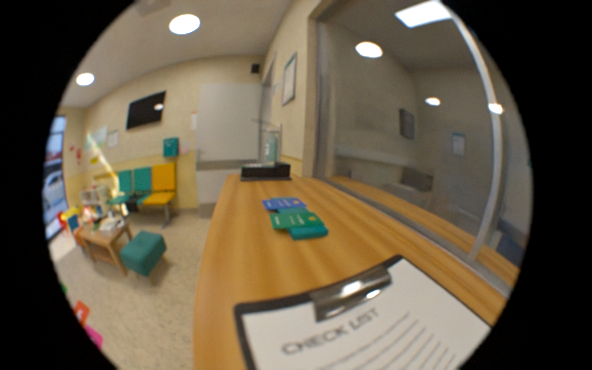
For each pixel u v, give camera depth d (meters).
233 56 1.795
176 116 1.865
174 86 1.656
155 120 1.684
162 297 0.768
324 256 0.197
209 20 0.718
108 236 0.659
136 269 0.704
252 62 1.934
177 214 2.300
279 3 0.626
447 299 0.067
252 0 0.531
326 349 0.068
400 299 0.102
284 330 0.089
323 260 0.189
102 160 1.356
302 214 0.295
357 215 0.329
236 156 2.232
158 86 1.520
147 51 0.710
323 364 0.054
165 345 0.351
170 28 0.536
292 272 0.167
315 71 0.578
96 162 1.257
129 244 0.811
